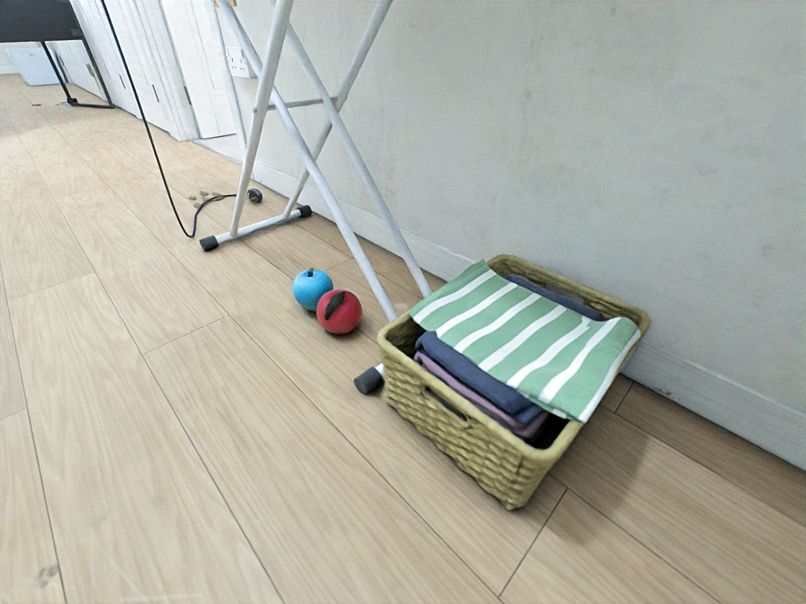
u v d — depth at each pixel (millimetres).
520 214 741
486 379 507
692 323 599
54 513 507
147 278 978
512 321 601
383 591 442
